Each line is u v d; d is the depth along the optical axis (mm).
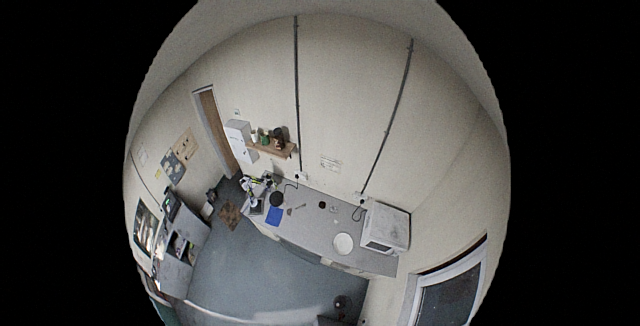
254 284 1712
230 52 713
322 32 530
